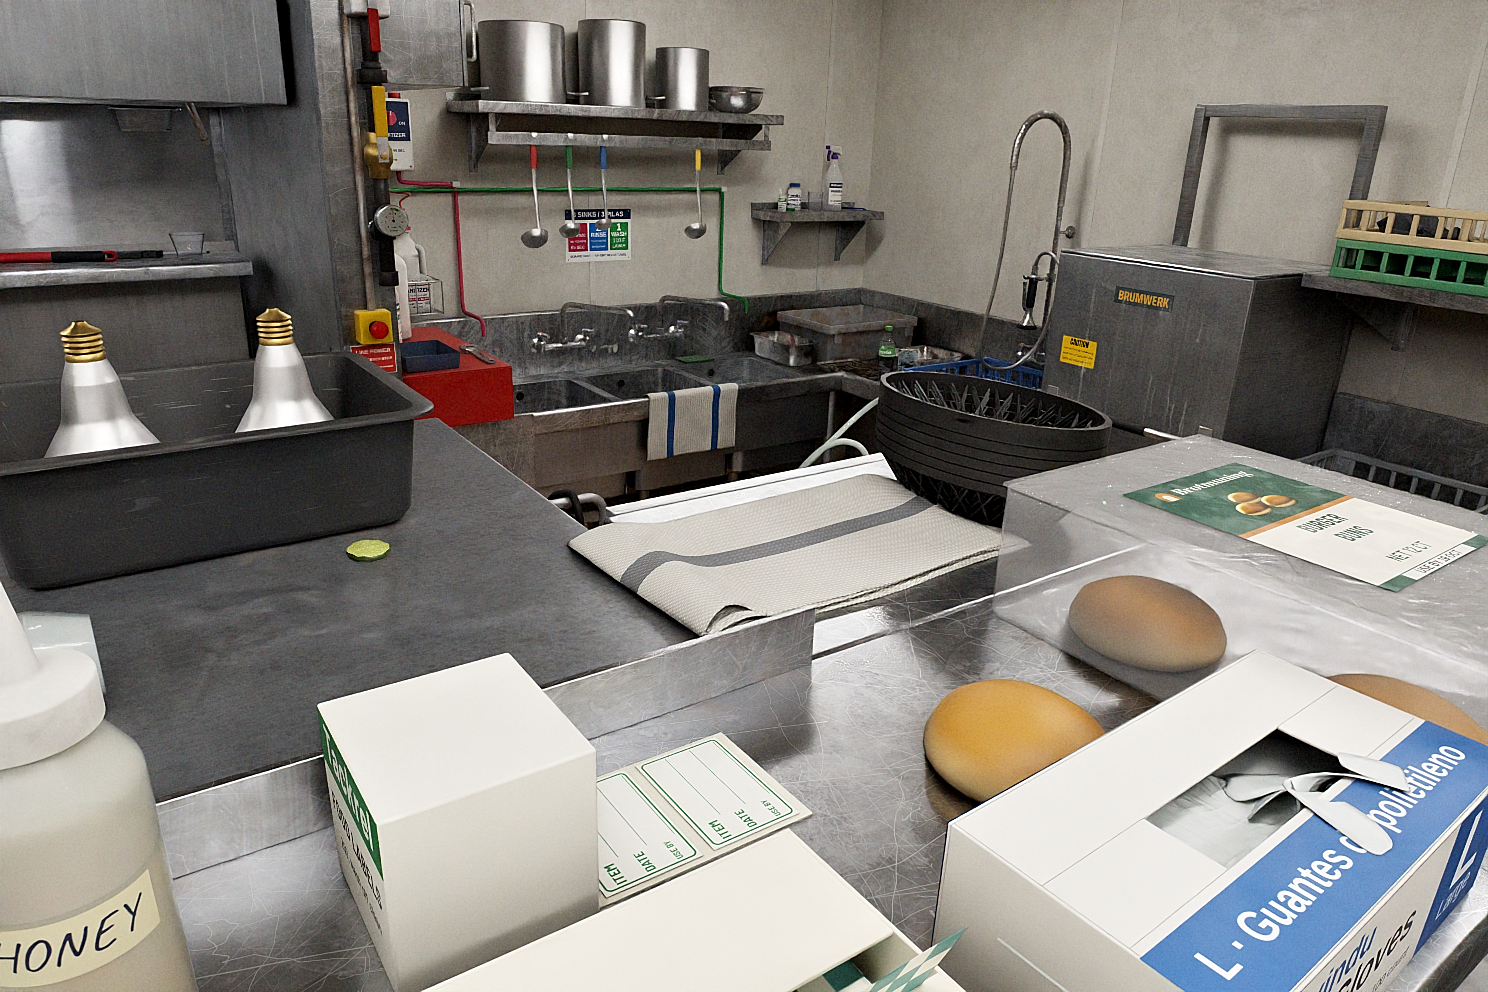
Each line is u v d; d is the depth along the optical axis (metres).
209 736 0.519
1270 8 3.108
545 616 0.664
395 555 0.748
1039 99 3.888
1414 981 0.390
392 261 2.131
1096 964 0.324
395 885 0.347
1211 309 2.732
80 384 0.717
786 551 0.768
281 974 0.375
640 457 3.594
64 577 0.665
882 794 0.495
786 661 0.602
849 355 4.378
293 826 0.445
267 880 0.422
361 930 0.398
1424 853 0.360
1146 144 3.546
